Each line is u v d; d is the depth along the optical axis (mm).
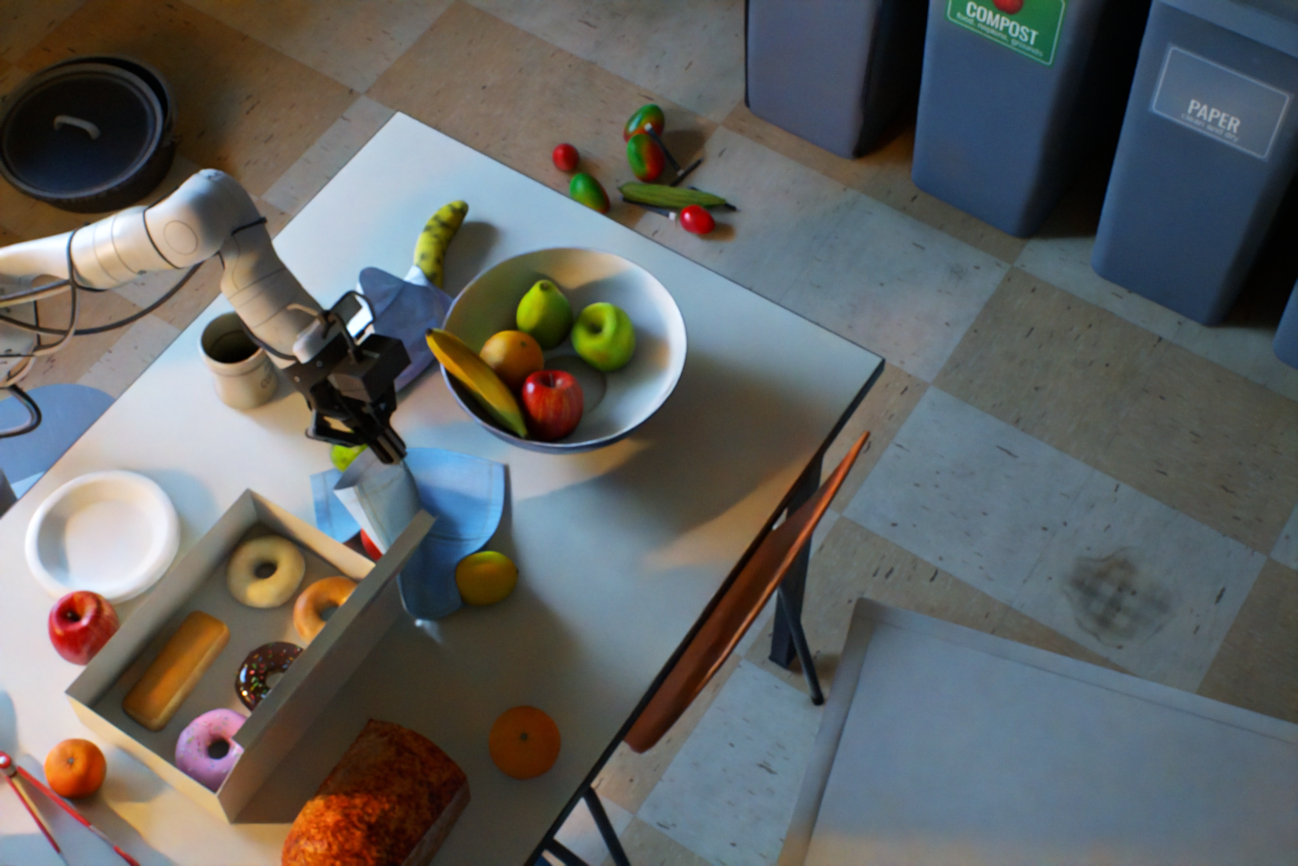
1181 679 2864
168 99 3377
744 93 3545
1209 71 2809
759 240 3346
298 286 1944
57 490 2154
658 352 2230
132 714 1992
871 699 2006
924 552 2990
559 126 3500
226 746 2001
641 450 2210
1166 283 3207
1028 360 3198
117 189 3252
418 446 2214
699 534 2146
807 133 3455
